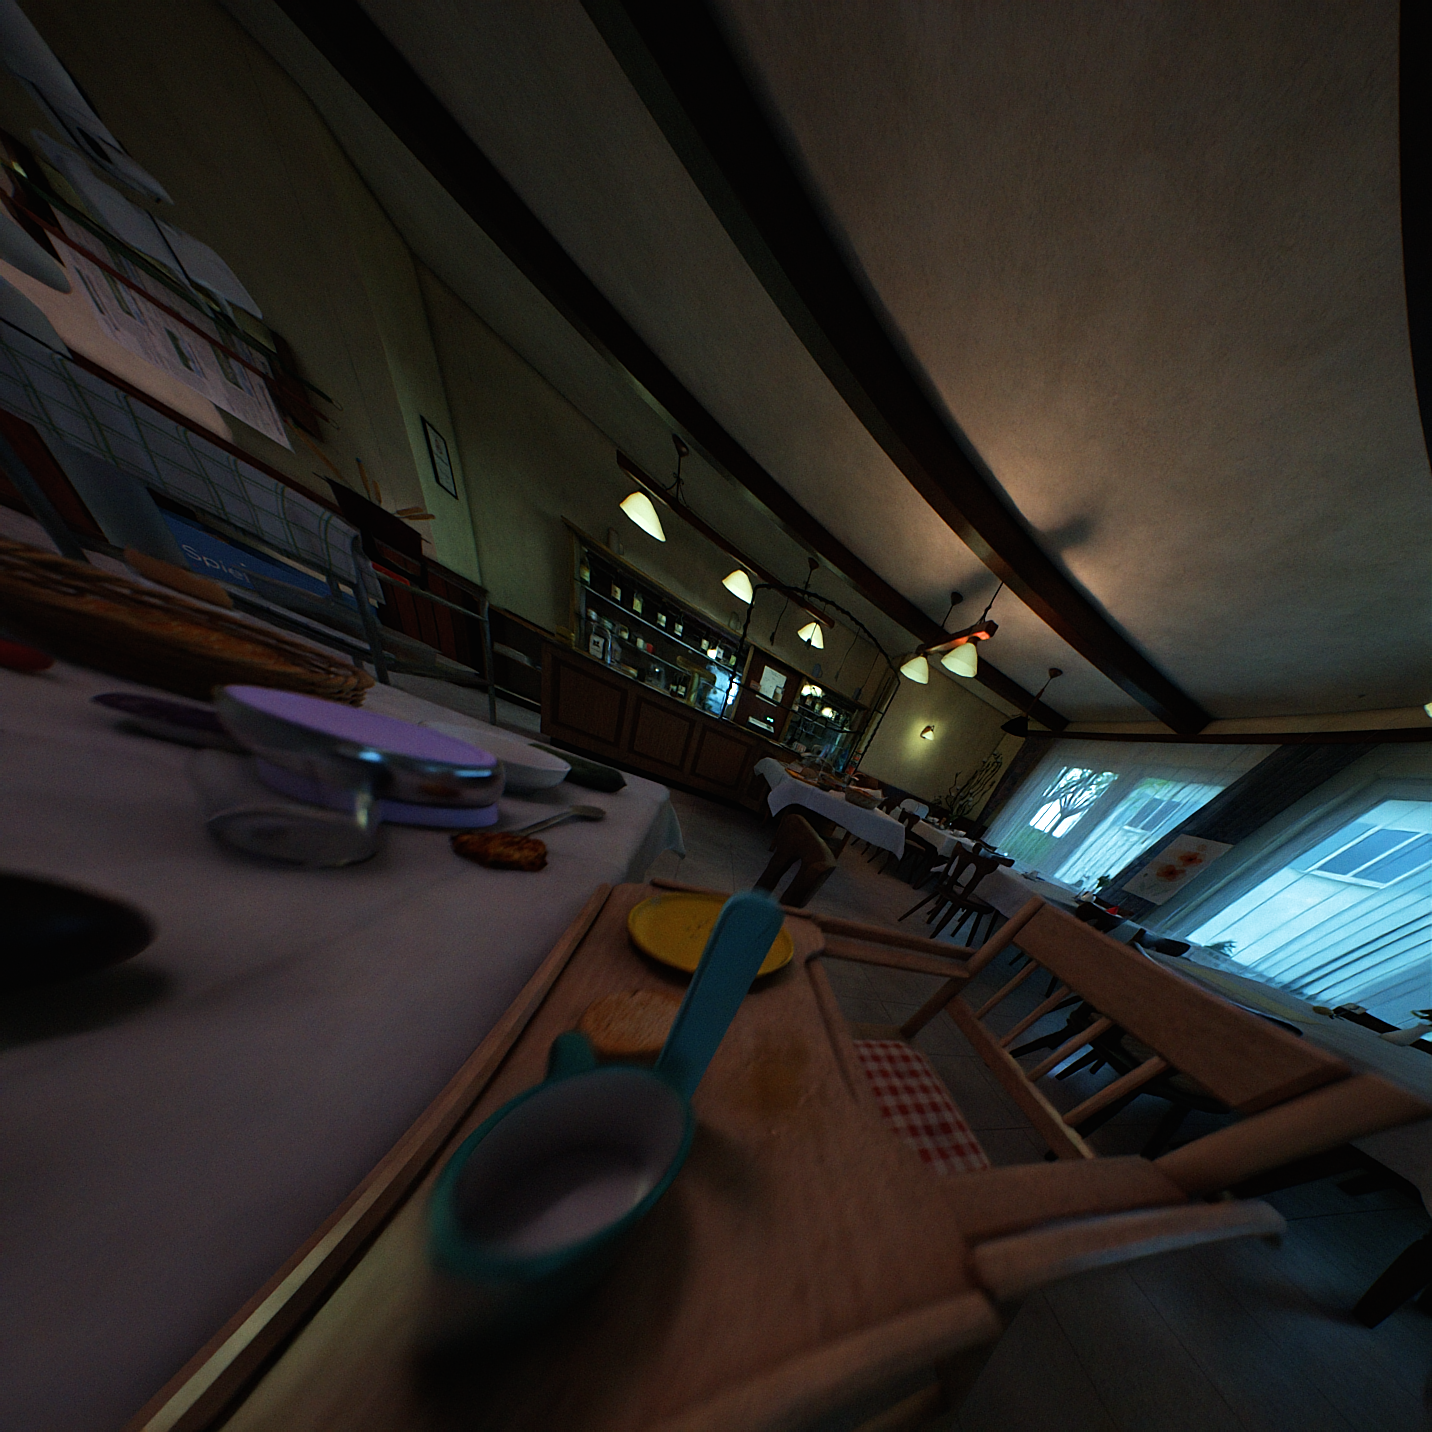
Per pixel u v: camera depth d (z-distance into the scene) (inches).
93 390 51.28
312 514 55.23
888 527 113.89
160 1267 5.74
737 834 129.44
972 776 235.72
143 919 7.66
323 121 119.01
